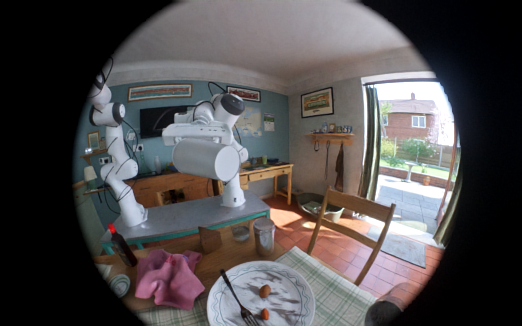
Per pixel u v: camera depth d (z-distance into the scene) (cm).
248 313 19.2
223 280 27.5
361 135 146.1
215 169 19.3
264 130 223.0
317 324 15.6
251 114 201.5
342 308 17.8
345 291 22.0
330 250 116.8
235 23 75.4
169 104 131.0
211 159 19.3
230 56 133.8
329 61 139.2
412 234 99.7
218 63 146.4
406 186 255.9
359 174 157.6
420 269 53.1
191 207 79.3
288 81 223.6
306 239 139.0
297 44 111.5
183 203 84.4
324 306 19.8
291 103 238.1
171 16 45.3
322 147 202.4
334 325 14.3
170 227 55.9
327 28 76.4
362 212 50.2
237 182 82.2
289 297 23.7
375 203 44.8
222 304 21.0
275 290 26.0
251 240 47.3
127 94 92.2
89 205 69.6
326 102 177.0
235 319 17.7
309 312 18.2
